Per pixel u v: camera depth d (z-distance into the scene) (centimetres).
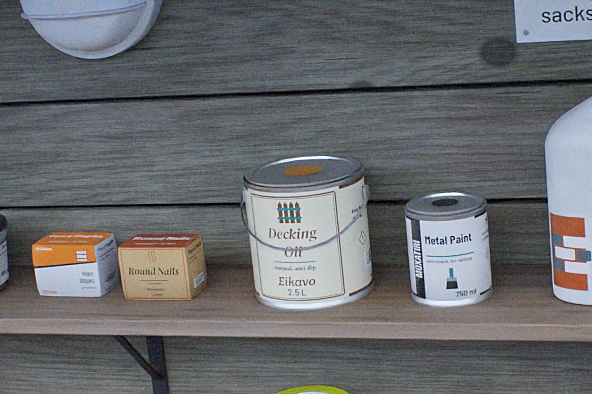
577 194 165.1
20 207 215.3
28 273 203.5
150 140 197.0
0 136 203.6
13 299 192.6
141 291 186.7
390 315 172.2
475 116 182.9
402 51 183.4
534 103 180.3
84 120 199.1
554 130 166.3
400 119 185.9
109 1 184.2
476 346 191.4
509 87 180.8
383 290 181.2
